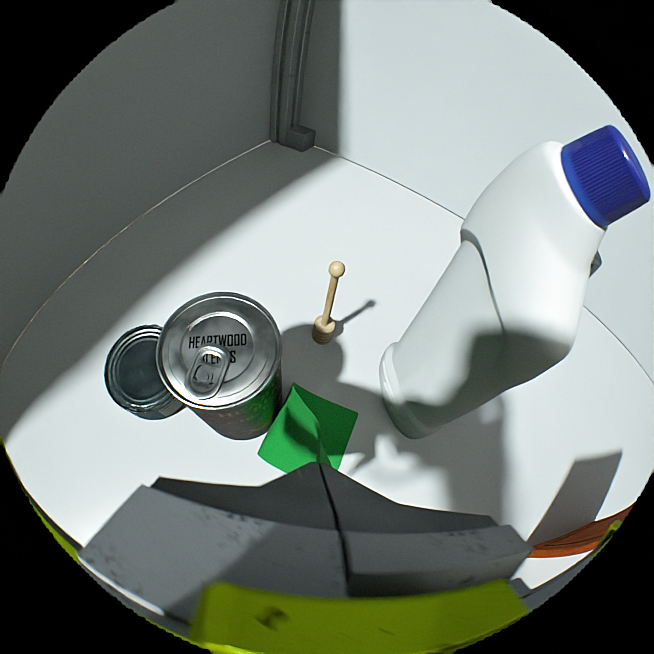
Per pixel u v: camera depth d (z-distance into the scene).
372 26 0.287
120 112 0.233
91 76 0.146
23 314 0.239
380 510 0.060
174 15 0.163
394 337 0.321
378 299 0.344
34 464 0.171
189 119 0.335
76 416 0.220
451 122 0.353
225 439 0.243
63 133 0.175
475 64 0.264
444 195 0.448
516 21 0.150
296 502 0.058
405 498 0.235
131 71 0.199
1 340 0.202
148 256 0.334
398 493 0.237
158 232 0.356
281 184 0.436
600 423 0.292
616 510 0.211
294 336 0.306
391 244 0.396
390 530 0.050
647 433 0.285
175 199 0.394
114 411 0.234
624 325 0.360
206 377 0.158
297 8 0.270
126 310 0.291
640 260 0.276
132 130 0.268
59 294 0.285
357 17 0.281
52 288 0.278
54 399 0.221
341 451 0.251
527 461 0.261
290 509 0.053
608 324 0.386
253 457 0.239
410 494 0.238
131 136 0.273
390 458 0.254
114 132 0.246
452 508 0.232
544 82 0.221
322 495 0.066
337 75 0.383
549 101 0.239
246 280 0.334
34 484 0.155
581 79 0.164
